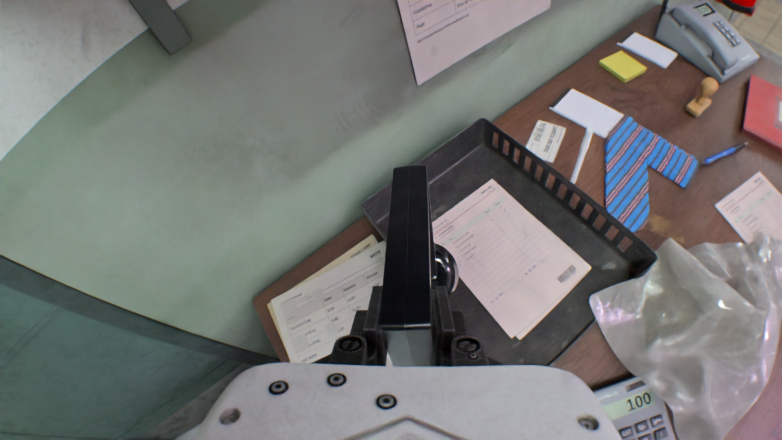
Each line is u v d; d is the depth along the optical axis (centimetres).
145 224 34.0
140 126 27.3
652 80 58.8
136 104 25.9
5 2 14.4
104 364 55.0
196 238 39.9
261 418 6.6
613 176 49.9
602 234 44.5
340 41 34.6
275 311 51.0
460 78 49.7
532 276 45.2
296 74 34.3
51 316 40.9
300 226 50.6
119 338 53.8
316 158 43.9
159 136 29.2
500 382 7.7
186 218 37.2
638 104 56.5
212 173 35.8
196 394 84.2
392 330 12.5
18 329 37.9
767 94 48.7
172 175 32.7
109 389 60.3
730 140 47.7
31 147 21.4
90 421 62.5
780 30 149.0
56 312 41.2
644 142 51.1
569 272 44.1
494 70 53.0
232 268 47.4
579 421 6.5
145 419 76.4
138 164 29.4
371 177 53.0
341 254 54.8
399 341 13.1
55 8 17.0
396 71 41.9
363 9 33.4
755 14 161.5
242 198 40.7
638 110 55.8
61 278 30.2
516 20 47.4
